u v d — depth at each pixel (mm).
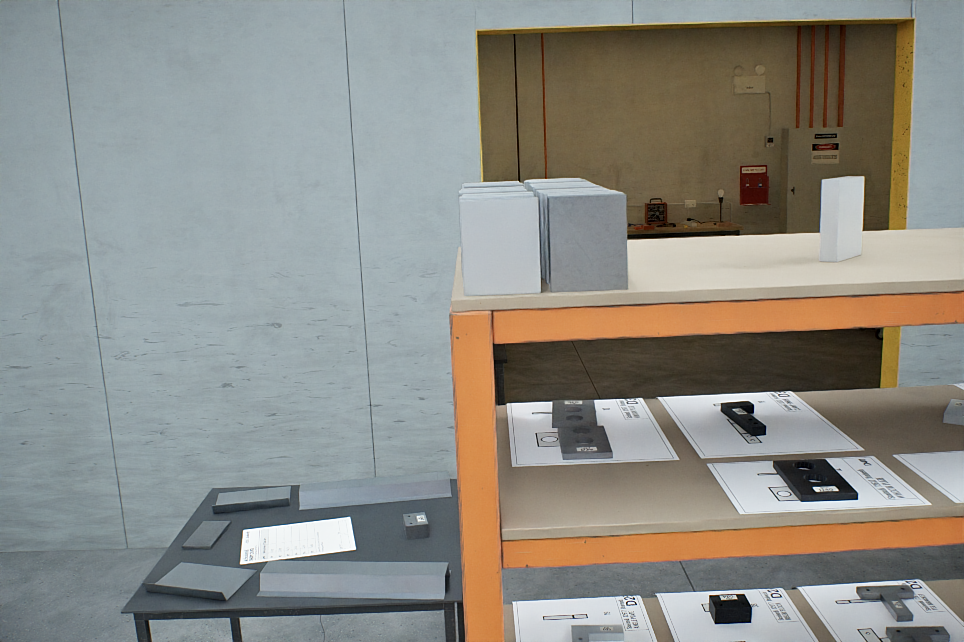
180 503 4076
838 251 1420
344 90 3707
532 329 1236
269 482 4061
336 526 2423
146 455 4026
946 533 1312
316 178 3781
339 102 3717
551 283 1242
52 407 3972
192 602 2035
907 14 3676
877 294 1236
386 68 3692
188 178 3771
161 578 2152
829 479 1390
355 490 2592
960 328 3963
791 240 1724
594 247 1231
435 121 3740
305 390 3974
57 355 3922
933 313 1241
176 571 2187
